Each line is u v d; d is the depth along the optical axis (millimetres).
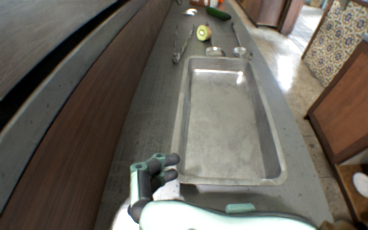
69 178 159
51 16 128
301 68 2056
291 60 2182
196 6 853
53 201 134
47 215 125
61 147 149
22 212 101
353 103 902
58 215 138
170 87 387
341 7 1391
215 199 230
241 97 361
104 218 209
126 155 274
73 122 168
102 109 232
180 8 824
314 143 1296
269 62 2111
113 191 234
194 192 237
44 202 123
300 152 277
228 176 248
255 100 336
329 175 1106
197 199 230
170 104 352
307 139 1324
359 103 857
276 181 206
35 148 118
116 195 231
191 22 673
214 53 488
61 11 139
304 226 50
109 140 257
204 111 334
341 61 1516
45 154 128
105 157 243
